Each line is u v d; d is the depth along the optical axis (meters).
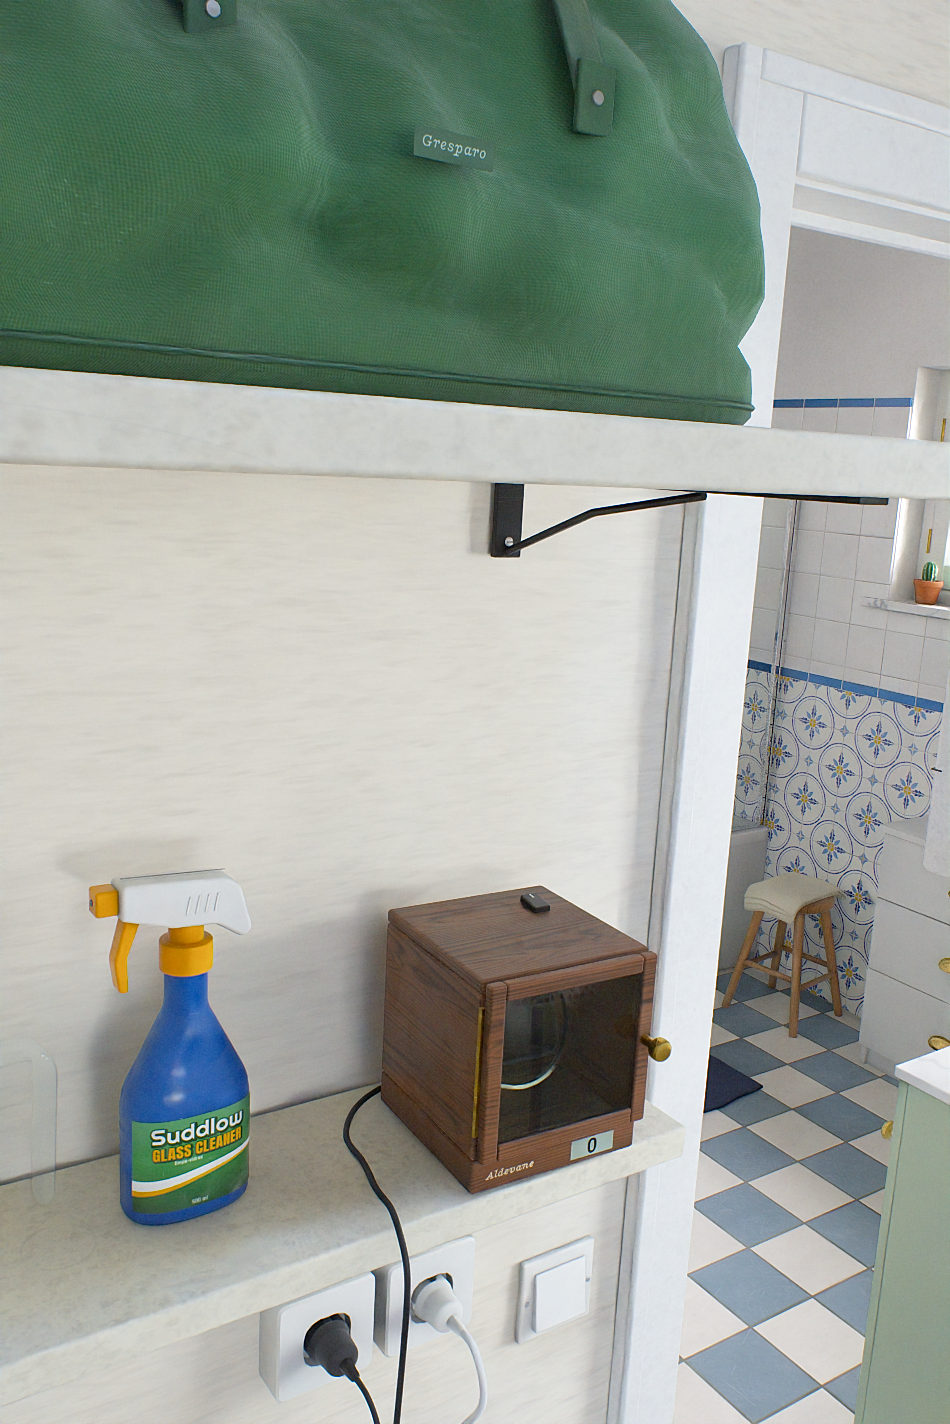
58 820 0.775
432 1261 0.983
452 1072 0.812
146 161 0.439
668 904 1.069
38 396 0.318
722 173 0.613
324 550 0.841
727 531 1.028
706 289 0.595
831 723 4.244
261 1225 0.769
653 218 0.587
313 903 0.893
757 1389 2.491
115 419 0.331
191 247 0.461
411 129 0.510
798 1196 3.164
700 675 1.033
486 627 0.930
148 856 0.814
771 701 4.408
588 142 0.567
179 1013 0.750
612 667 1.008
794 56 0.986
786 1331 2.664
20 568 0.732
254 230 0.469
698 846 1.085
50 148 0.423
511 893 0.928
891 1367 2.137
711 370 0.617
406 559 0.879
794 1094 3.683
